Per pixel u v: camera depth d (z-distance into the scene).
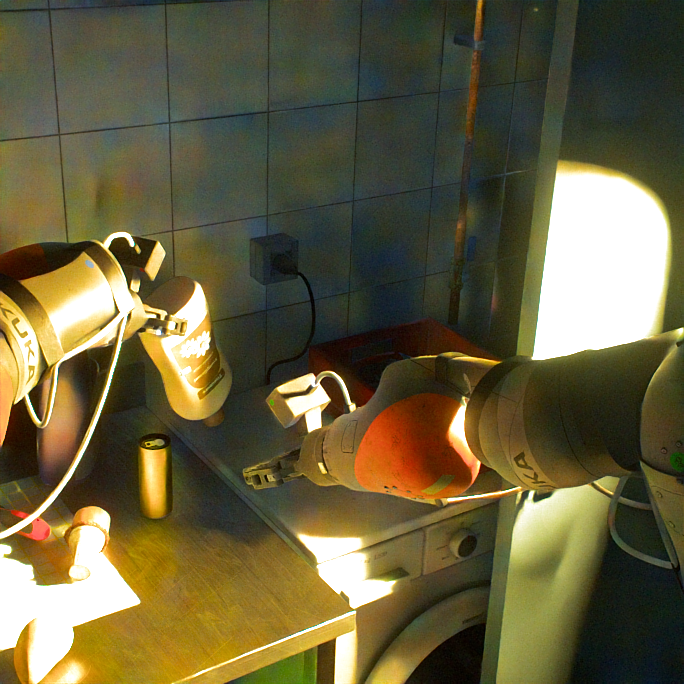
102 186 2.013
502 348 2.742
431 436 1.268
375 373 2.331
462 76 2.363
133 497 1.930
